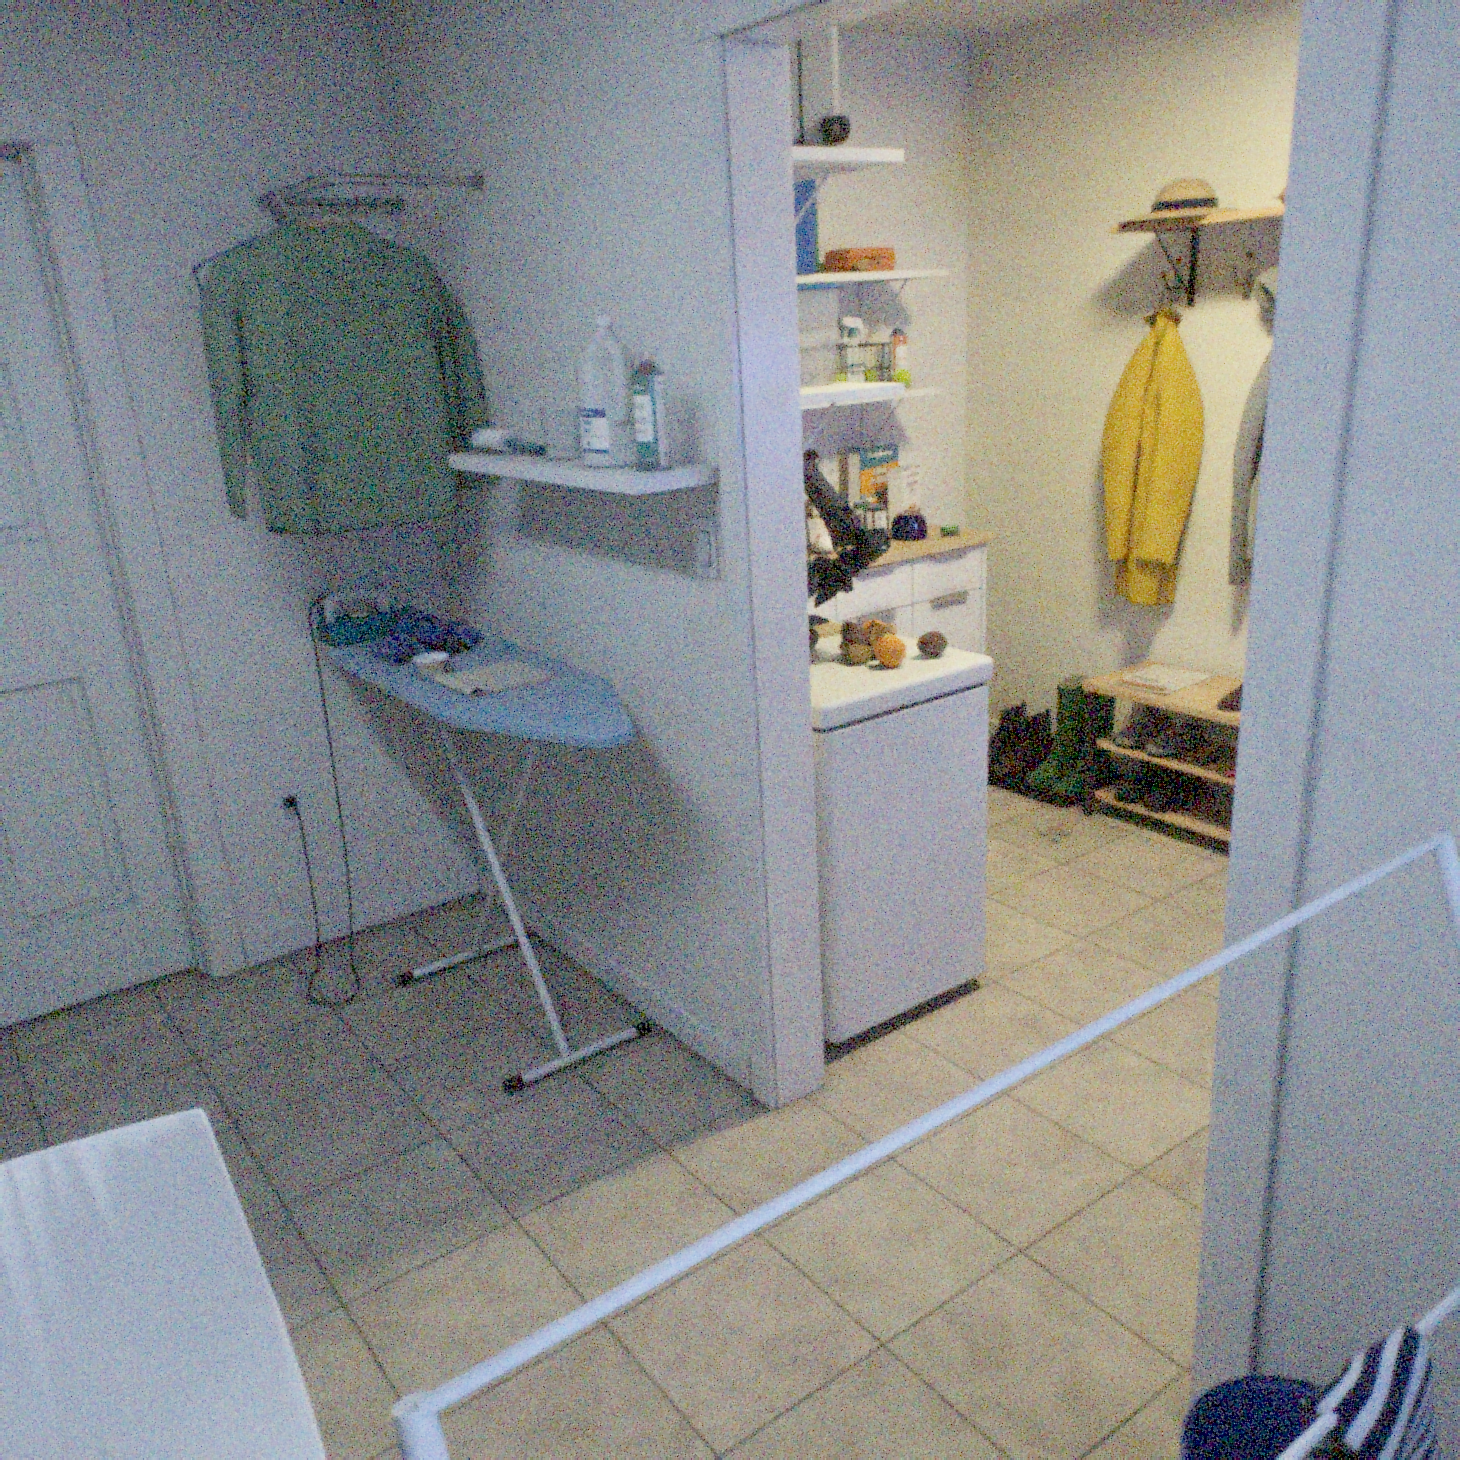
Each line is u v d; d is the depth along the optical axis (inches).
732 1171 97.86
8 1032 124.47
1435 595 52.12
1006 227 166.16
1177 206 135.02
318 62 118.62
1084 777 166.08
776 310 86.53
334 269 106.54
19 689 118.87
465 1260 90.27
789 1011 103.26
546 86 97.56
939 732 109.60
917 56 159.88
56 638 119.30
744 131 81.84
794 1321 83.12
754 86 81.53
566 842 127.24
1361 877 28.42
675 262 89.29
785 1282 86.46
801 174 98.55
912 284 167.99
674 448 94.85
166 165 113.13
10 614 116.60
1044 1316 82.42
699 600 96.93
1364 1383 26.13
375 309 109.42
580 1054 113.19
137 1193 51.22
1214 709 142.01
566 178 98.30
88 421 114.88
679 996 115.01
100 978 128.88
